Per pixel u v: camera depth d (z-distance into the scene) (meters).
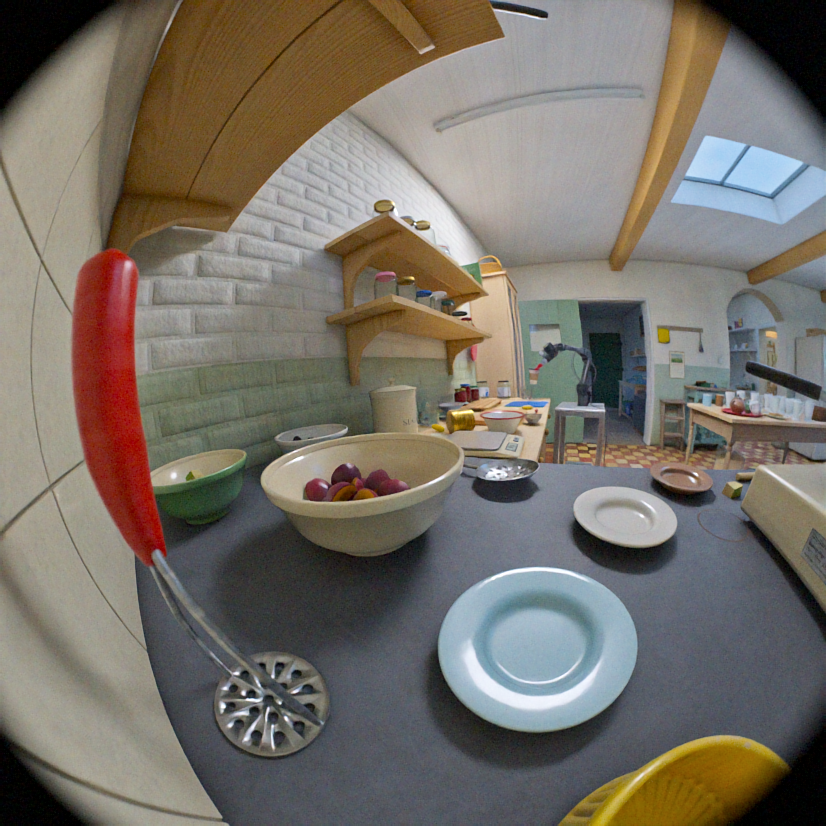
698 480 0.226
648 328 2.260
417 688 0.103
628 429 3.369
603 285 2.446
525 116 0.618
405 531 0.210
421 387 1.323
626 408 3.944
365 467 0.383
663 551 0.155
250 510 0.352
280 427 0.666
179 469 0.351
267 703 0.079
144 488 0.054
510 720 0.062
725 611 0.055
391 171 0.987
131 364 0.050
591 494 0.273
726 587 0.072
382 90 0.512
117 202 0.130
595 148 0.689
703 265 1.418
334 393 0.834
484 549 0.244
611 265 2.250
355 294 0.882
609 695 0.053
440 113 0.689
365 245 0.733
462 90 0.507
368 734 0.069
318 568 0.229
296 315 0.679
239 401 0.556
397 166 1.032
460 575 0.210
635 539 0.169
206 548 0.239
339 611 0.173
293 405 0.699
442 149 1.004
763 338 1.373
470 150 0.997
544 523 0.268
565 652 0.102
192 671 0.081
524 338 3.090
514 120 0.670
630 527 0.204
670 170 0.461
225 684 0.080
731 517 0.134
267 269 0.569
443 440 0.329
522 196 1.456
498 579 0.174
